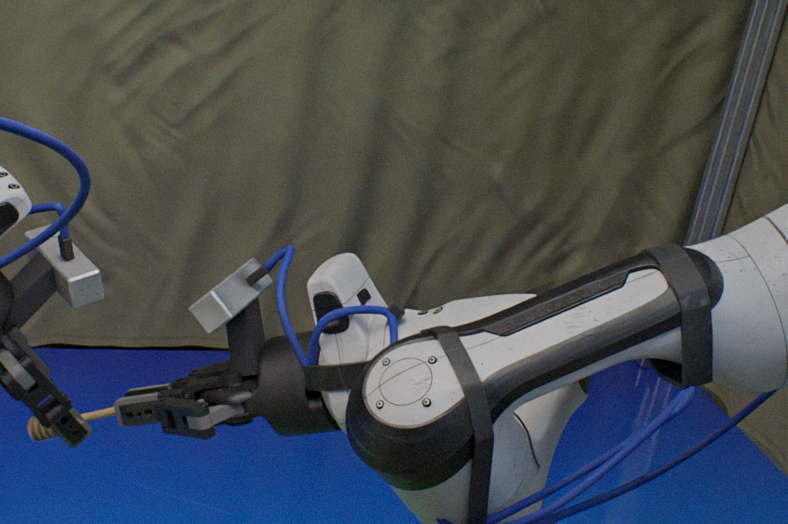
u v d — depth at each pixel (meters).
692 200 2.333
